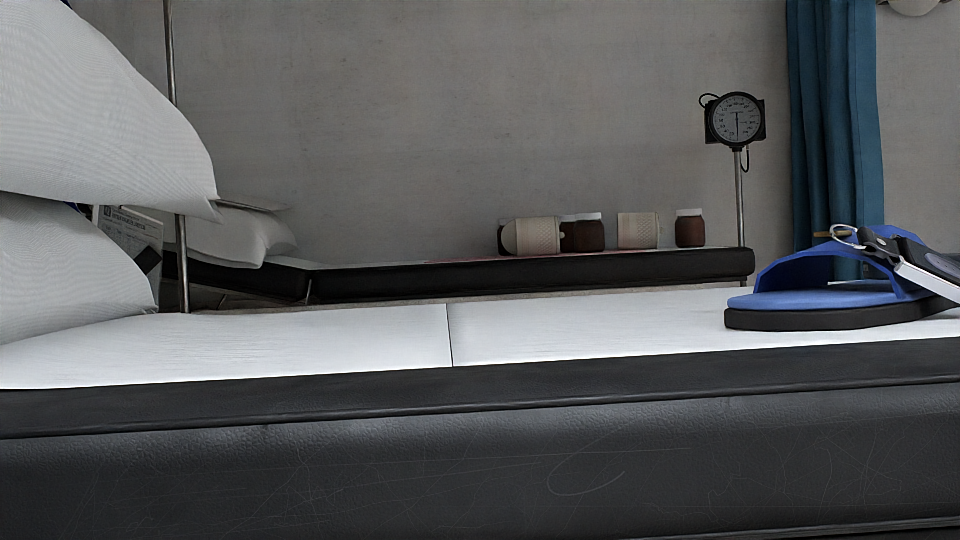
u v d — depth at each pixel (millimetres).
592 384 437
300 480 420
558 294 2726
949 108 3330
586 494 425
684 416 428
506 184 3279
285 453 421
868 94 2965
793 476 429
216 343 673
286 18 3235
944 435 431
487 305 911
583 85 3279
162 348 656
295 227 3256
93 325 787
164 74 3225
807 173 3249
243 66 3234
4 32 548
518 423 426
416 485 422
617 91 3284
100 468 417
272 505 420
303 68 3242
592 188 3291
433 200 3271
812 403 431
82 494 417
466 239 3279
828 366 444
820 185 3114
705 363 452
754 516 431
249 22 3231
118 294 868
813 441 428
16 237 686
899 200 3332
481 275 2694
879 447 430
